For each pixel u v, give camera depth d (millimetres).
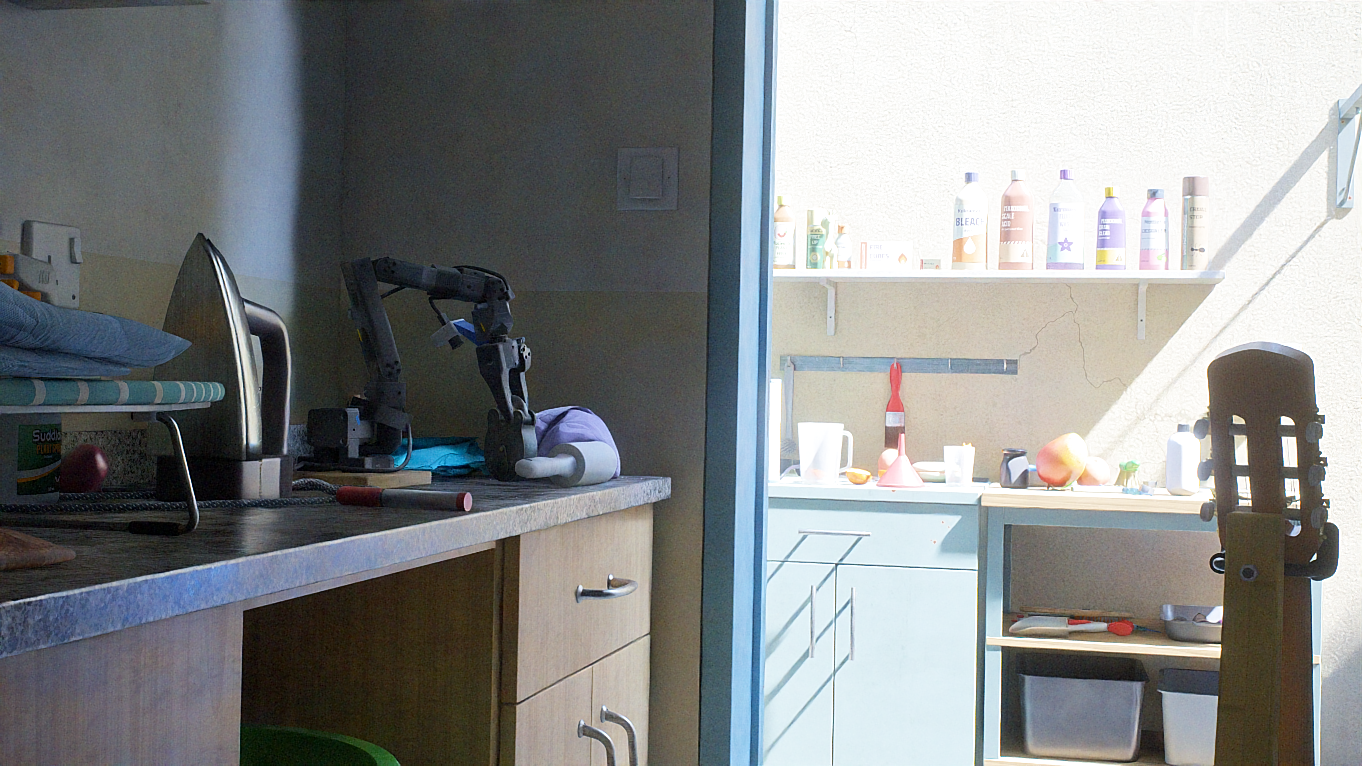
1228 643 1301
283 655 1766
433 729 1726
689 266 2272
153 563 1062
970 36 4364
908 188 4397
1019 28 4335
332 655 1753
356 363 2385
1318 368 4154
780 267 4366
